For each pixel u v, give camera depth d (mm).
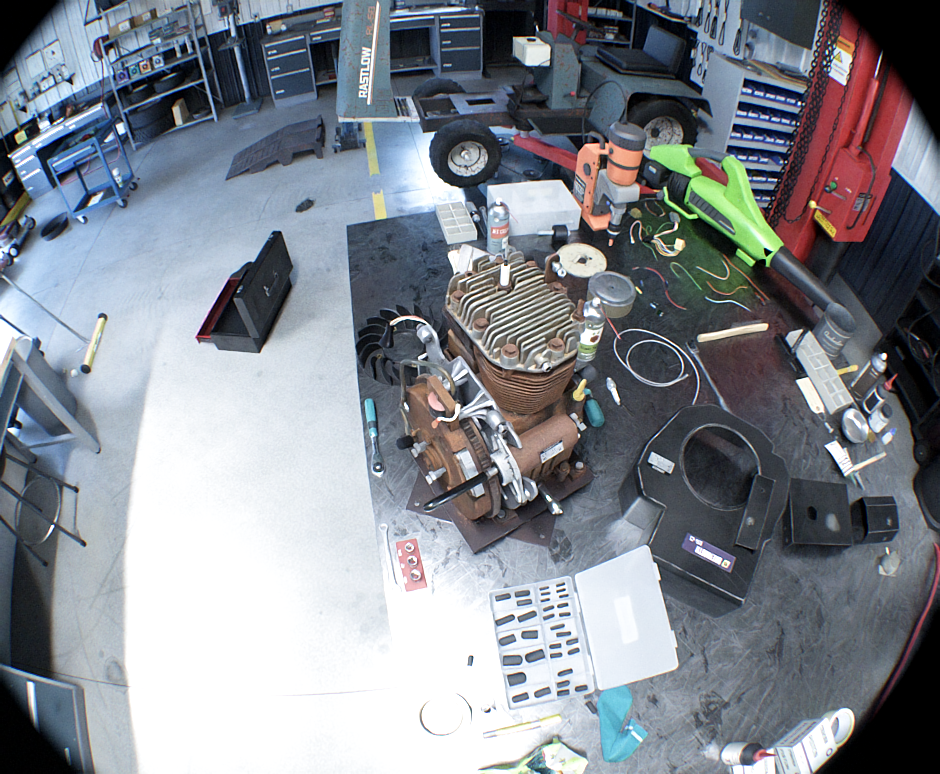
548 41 2304
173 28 3689
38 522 1838
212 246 3094
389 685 1521
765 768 567
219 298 2672
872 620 723
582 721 727
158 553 1807
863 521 889
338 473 2057
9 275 3303
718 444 1070
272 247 2381
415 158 3643
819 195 1468
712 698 714
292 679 1521
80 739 1115
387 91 2308
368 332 1289
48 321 2789
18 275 3266
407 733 1404
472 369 831
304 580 1770
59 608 1573
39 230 3748
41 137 3717
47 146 4092
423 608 886
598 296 1290
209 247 3091
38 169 4029
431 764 689
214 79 4597
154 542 1837
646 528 933
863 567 815
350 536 1885
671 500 866
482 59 4648
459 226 1539
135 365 2468
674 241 1538
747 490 990
